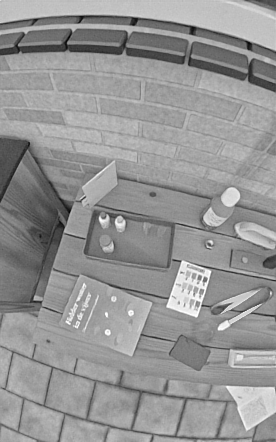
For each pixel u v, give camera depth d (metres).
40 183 0.826
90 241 0.673
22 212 0.746
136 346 0.578
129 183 0.753
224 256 0.677
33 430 1.024
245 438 1.041
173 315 0.612
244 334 0.594
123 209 0.719
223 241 0.694
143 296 0.628
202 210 0.729
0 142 0.635
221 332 0.596
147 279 0.646
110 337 0.569
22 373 1.167
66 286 0.628
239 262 0.658
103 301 0.603
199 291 0.636
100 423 1.090
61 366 1.207
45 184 0.870
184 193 0.749
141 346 0.578
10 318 1.289
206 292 0.637
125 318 0.590
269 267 0.609
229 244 0.692
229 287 0.644
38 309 1.030
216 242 0.692
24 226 0.780
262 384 0.536
